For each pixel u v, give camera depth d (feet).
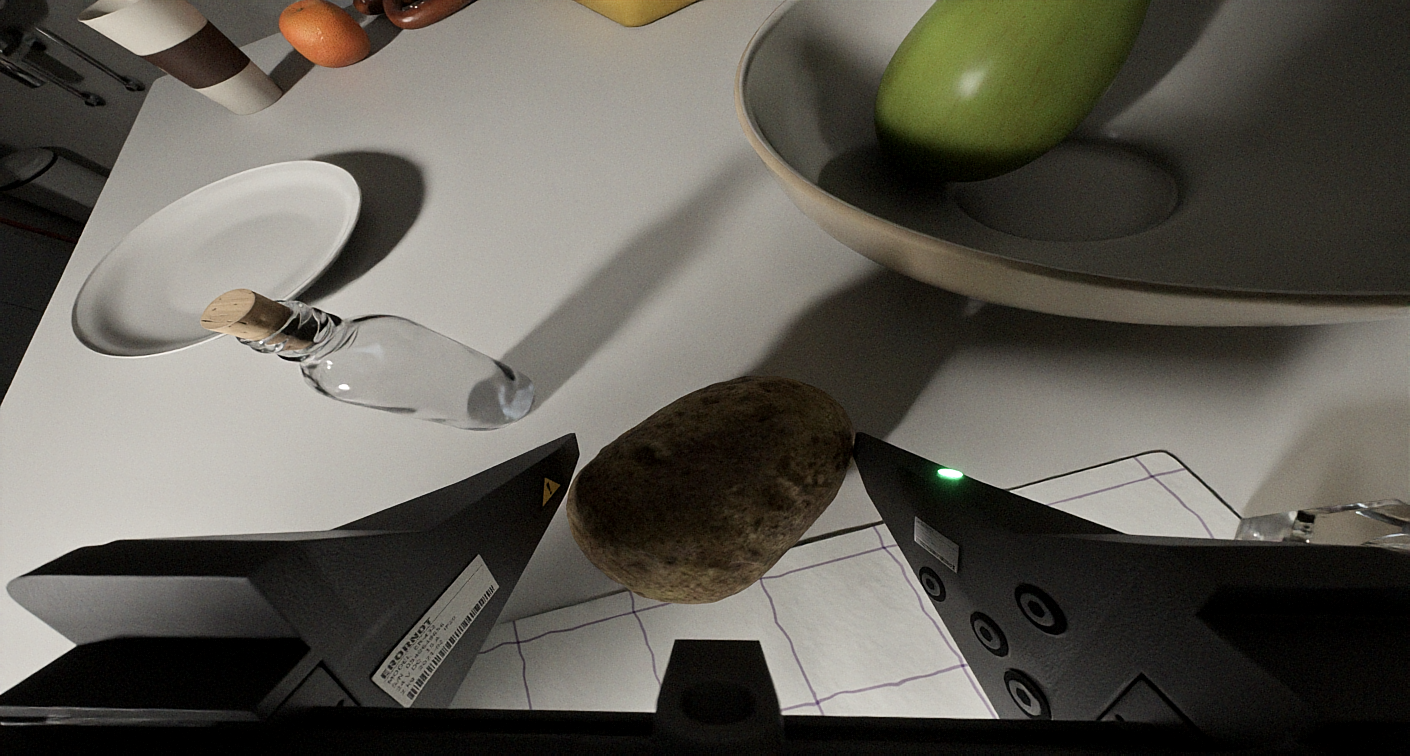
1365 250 0.387
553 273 0.738
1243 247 0.444
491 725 0.165
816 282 0.623
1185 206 0.516
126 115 5.144
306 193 0.962
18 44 4.217
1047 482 0.450
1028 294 0.324
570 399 0.616
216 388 0.775
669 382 0.597
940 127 0.445
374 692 0.201
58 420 0.822
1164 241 0.485
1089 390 0.485
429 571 0.232
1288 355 0.462
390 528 0.233
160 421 0.765
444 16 1.321
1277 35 0.513
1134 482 0.435
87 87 4.819
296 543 0.165
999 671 0.240
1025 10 0.360
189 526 0.648
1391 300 0.236
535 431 0.604
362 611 0.194
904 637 0.413
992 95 0.403
